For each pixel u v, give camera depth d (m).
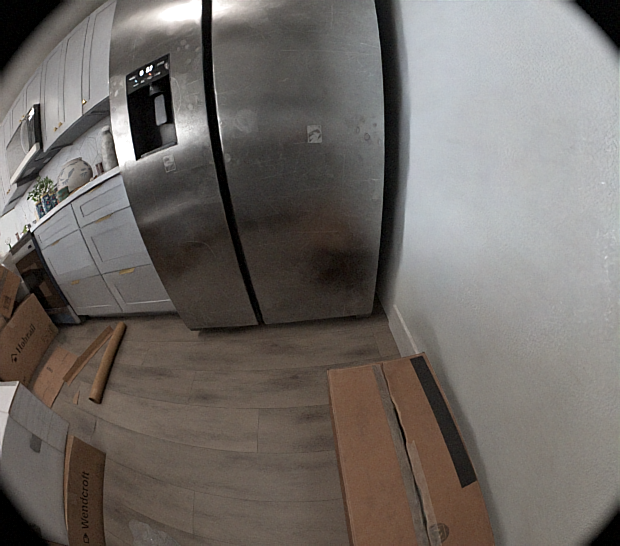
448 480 0.280
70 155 0.775
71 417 0.473
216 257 0.740
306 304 0.908
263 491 0.458
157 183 0.549
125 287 0.917
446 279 0.536
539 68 0.087
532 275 0.249
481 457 0.313
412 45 0.349
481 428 0.346
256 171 0.585
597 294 0.118
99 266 0.809
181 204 0.608
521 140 0.203
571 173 0.131
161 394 0.729
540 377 0.214
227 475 0.492
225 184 0.655
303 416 0.692
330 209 0.680
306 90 0.453
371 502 0.279
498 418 0.299
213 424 0.650
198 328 0.965
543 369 0.211
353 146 0.564
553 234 0.194
